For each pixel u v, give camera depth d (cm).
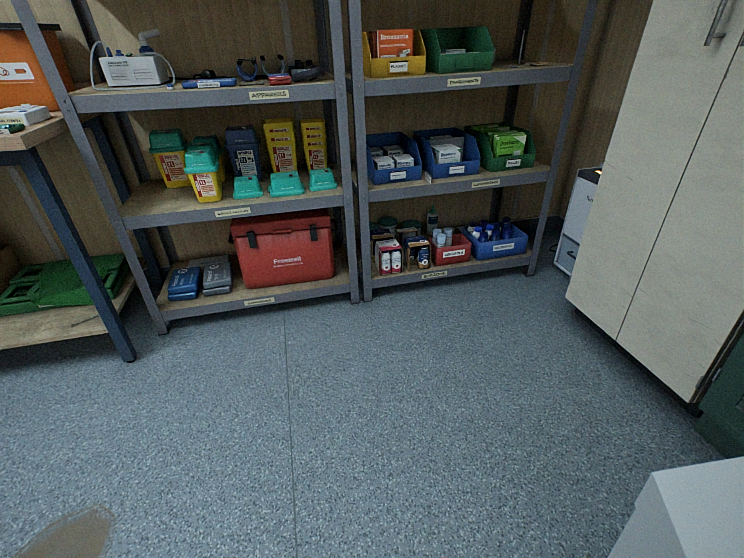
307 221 166.8
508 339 162.3
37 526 107.6
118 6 148.6
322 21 164.1
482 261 193.2
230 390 144.3
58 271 171.0
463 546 99.0
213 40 159.6
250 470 117.8
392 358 155.2
